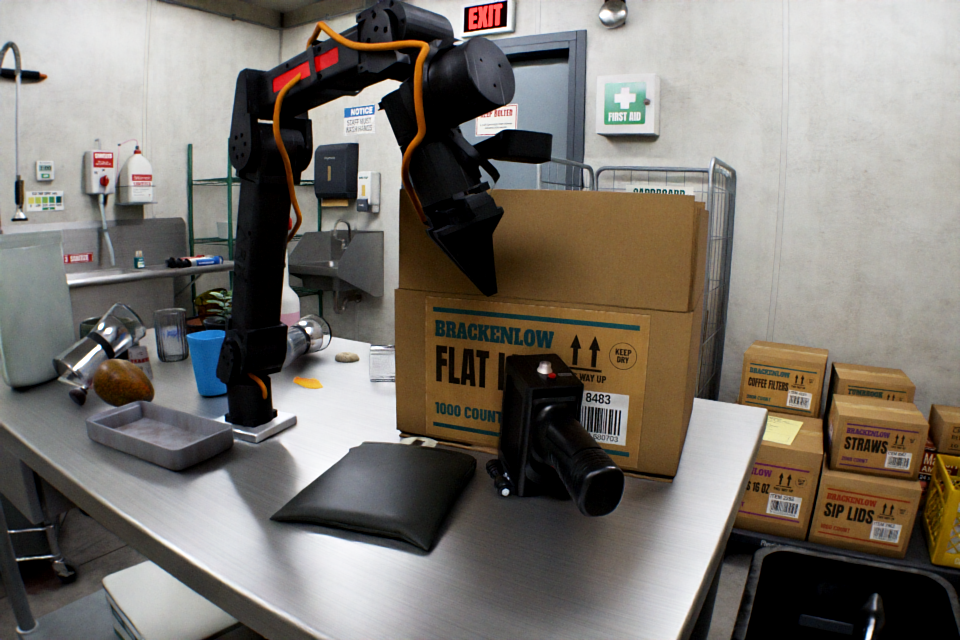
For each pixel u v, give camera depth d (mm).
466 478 649
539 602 446
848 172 2317
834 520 1785
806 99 2350
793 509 1851
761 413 903
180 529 516
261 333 724
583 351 673
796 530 1854
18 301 851
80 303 2308
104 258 2903
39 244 927
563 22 2828
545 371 613
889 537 1696
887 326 2330
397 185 3477
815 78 2315
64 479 604
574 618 426
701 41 2525
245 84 622
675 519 579
